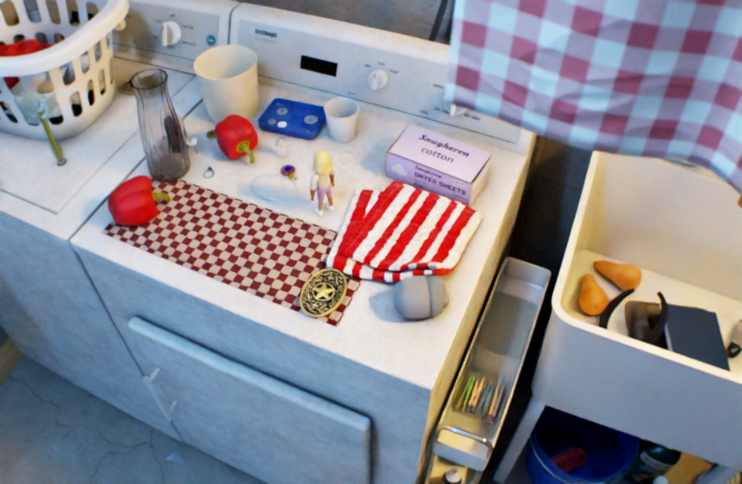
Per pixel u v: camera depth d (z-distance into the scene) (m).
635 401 1.101
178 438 1.701
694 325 1.255
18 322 1.627
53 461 1.698
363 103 1.256
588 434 1.708
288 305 0.952
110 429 1.775
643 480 1.466
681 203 1.295
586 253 1.497
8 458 1.695
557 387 1.180
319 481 1.318
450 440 1.138
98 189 1.123
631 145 0.276
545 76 0.265
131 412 1.736
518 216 1.580
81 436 1.756
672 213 1.322
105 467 1.695
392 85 1.213
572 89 0.263
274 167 1.154
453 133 1.210
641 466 1.568
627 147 0.277
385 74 1.204
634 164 1.287
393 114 1.242
